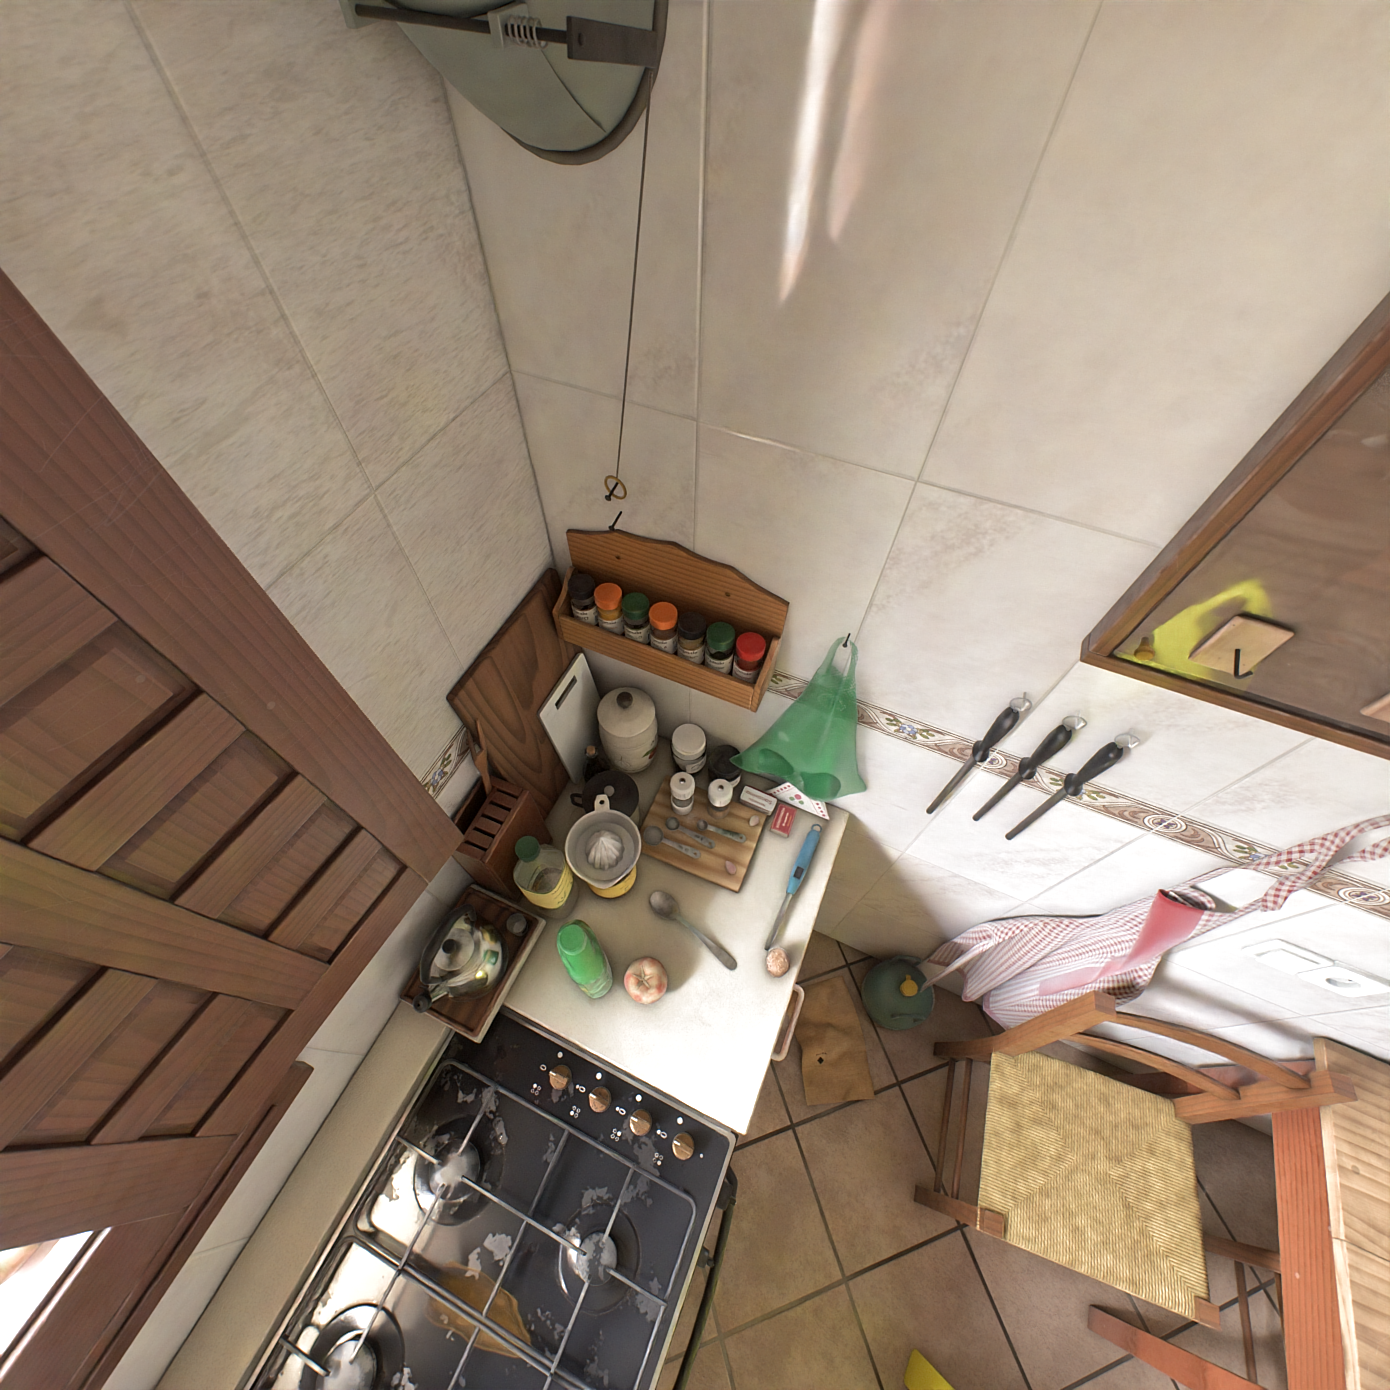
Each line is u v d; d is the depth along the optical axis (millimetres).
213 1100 632
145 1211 598
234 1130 671
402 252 572
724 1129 1005
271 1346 865
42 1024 439
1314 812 775
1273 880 904
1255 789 786
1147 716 768
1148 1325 1512
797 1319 1514
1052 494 606
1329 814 767
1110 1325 1442
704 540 854
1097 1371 1470
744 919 1159
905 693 925
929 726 962
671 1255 919
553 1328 875
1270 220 408
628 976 1058
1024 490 614
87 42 345
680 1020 1066
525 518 914
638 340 664
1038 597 702
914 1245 1592
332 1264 911
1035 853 1114
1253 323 450
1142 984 1207
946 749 988
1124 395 517
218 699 450
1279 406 480
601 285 634
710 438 721
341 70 470
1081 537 627
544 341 714
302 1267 890
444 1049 1064
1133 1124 1373
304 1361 826
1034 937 1329
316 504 581
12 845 370
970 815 1107
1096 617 691
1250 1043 1338
